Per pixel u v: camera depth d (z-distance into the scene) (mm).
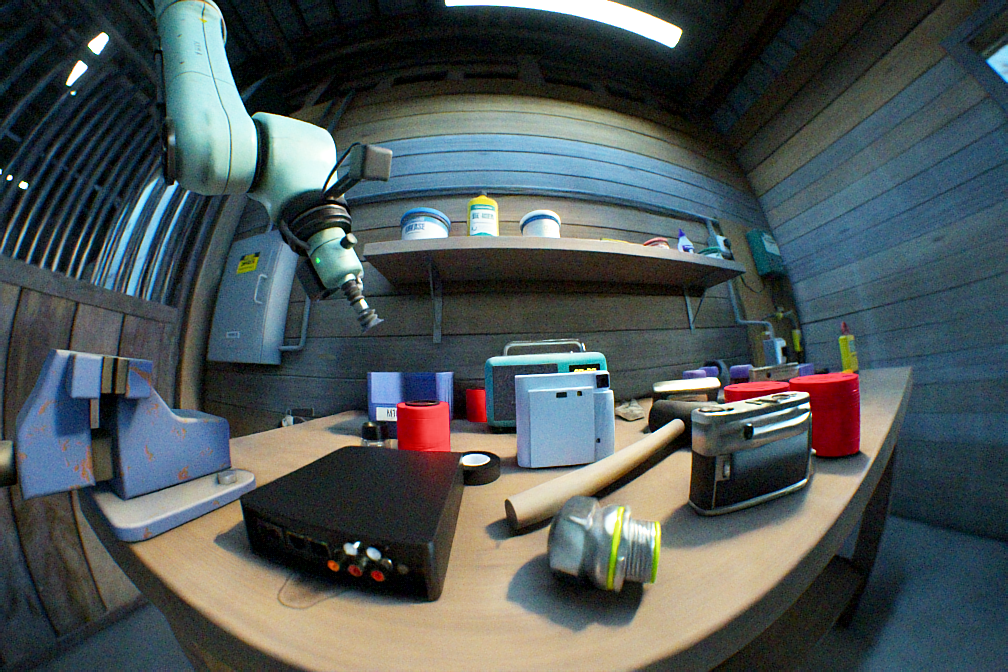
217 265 649
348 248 168
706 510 104
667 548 89
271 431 304
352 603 62
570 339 468
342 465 156
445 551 99
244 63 1192
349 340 660
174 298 692
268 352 571
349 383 634
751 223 893
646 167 883
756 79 659
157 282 408
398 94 932
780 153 685
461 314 692
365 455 185
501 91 955
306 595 57
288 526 82
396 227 743
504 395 417
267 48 1201
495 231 614
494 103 923
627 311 721
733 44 589
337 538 84
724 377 555
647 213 816
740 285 765
